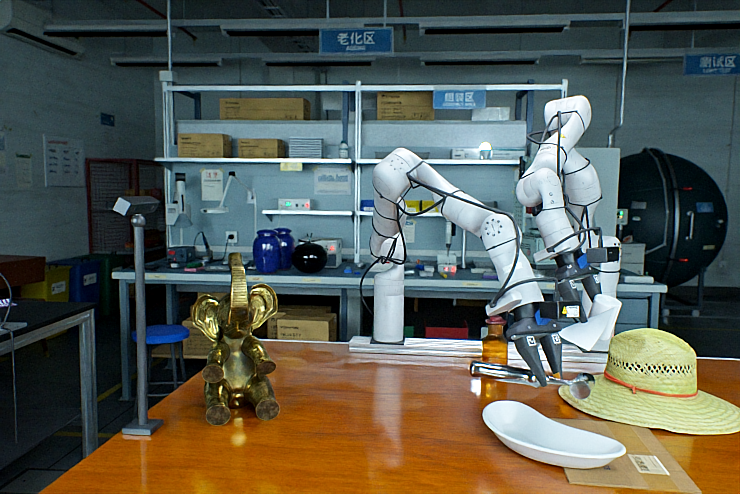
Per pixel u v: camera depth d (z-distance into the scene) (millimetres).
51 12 5520
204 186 4225
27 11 5174
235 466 1104
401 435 1249
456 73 7708
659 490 1036
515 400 1465
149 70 7928
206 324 1411
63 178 6077
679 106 7514
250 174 4189
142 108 7750
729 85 7441
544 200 1411
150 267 3679
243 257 4352
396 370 1694
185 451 1164
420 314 6322
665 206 6029
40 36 5396
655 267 6216
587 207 1719
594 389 1453
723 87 7449
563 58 7577
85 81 6463
